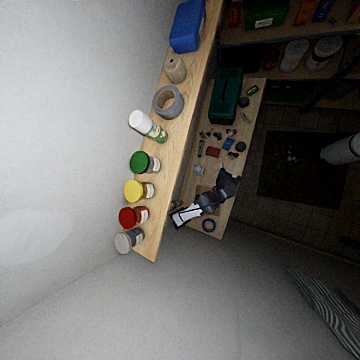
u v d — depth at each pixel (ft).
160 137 1.401
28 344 0.753
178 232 3.152
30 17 0.589
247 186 5.323
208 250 2.649
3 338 0.741
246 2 2.704
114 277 1.464
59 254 1.069
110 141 1.273
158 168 1.468
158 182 1.574
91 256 1.407
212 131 3.288
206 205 1.525
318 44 2.756
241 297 1.623
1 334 0.754
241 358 0.980
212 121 3.119
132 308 1.180
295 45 2.949
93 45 0.882
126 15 1.017
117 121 1.278
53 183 0.911
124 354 0.848
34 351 0.734
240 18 2.860
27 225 0.821
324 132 4.275
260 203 5.097
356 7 1.879
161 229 1.539
